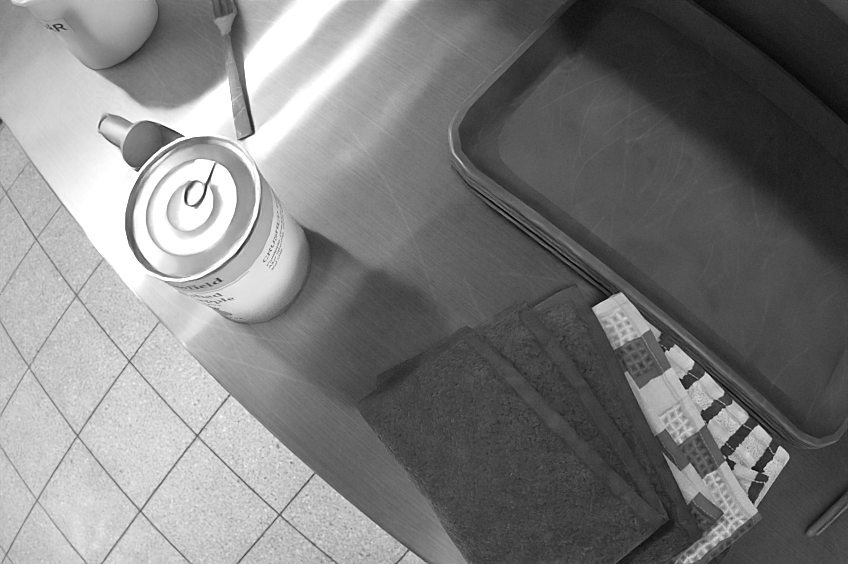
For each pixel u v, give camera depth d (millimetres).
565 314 360
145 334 1309
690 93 401
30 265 1363
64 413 1261
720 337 356
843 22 337
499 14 449
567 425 328
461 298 392
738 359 350
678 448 340
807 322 356
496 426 332
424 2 454
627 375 352
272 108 431
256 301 349
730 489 333
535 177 385
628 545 305
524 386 337
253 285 327
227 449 1241
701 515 323
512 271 395
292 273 366
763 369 350
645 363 357
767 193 380
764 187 382
